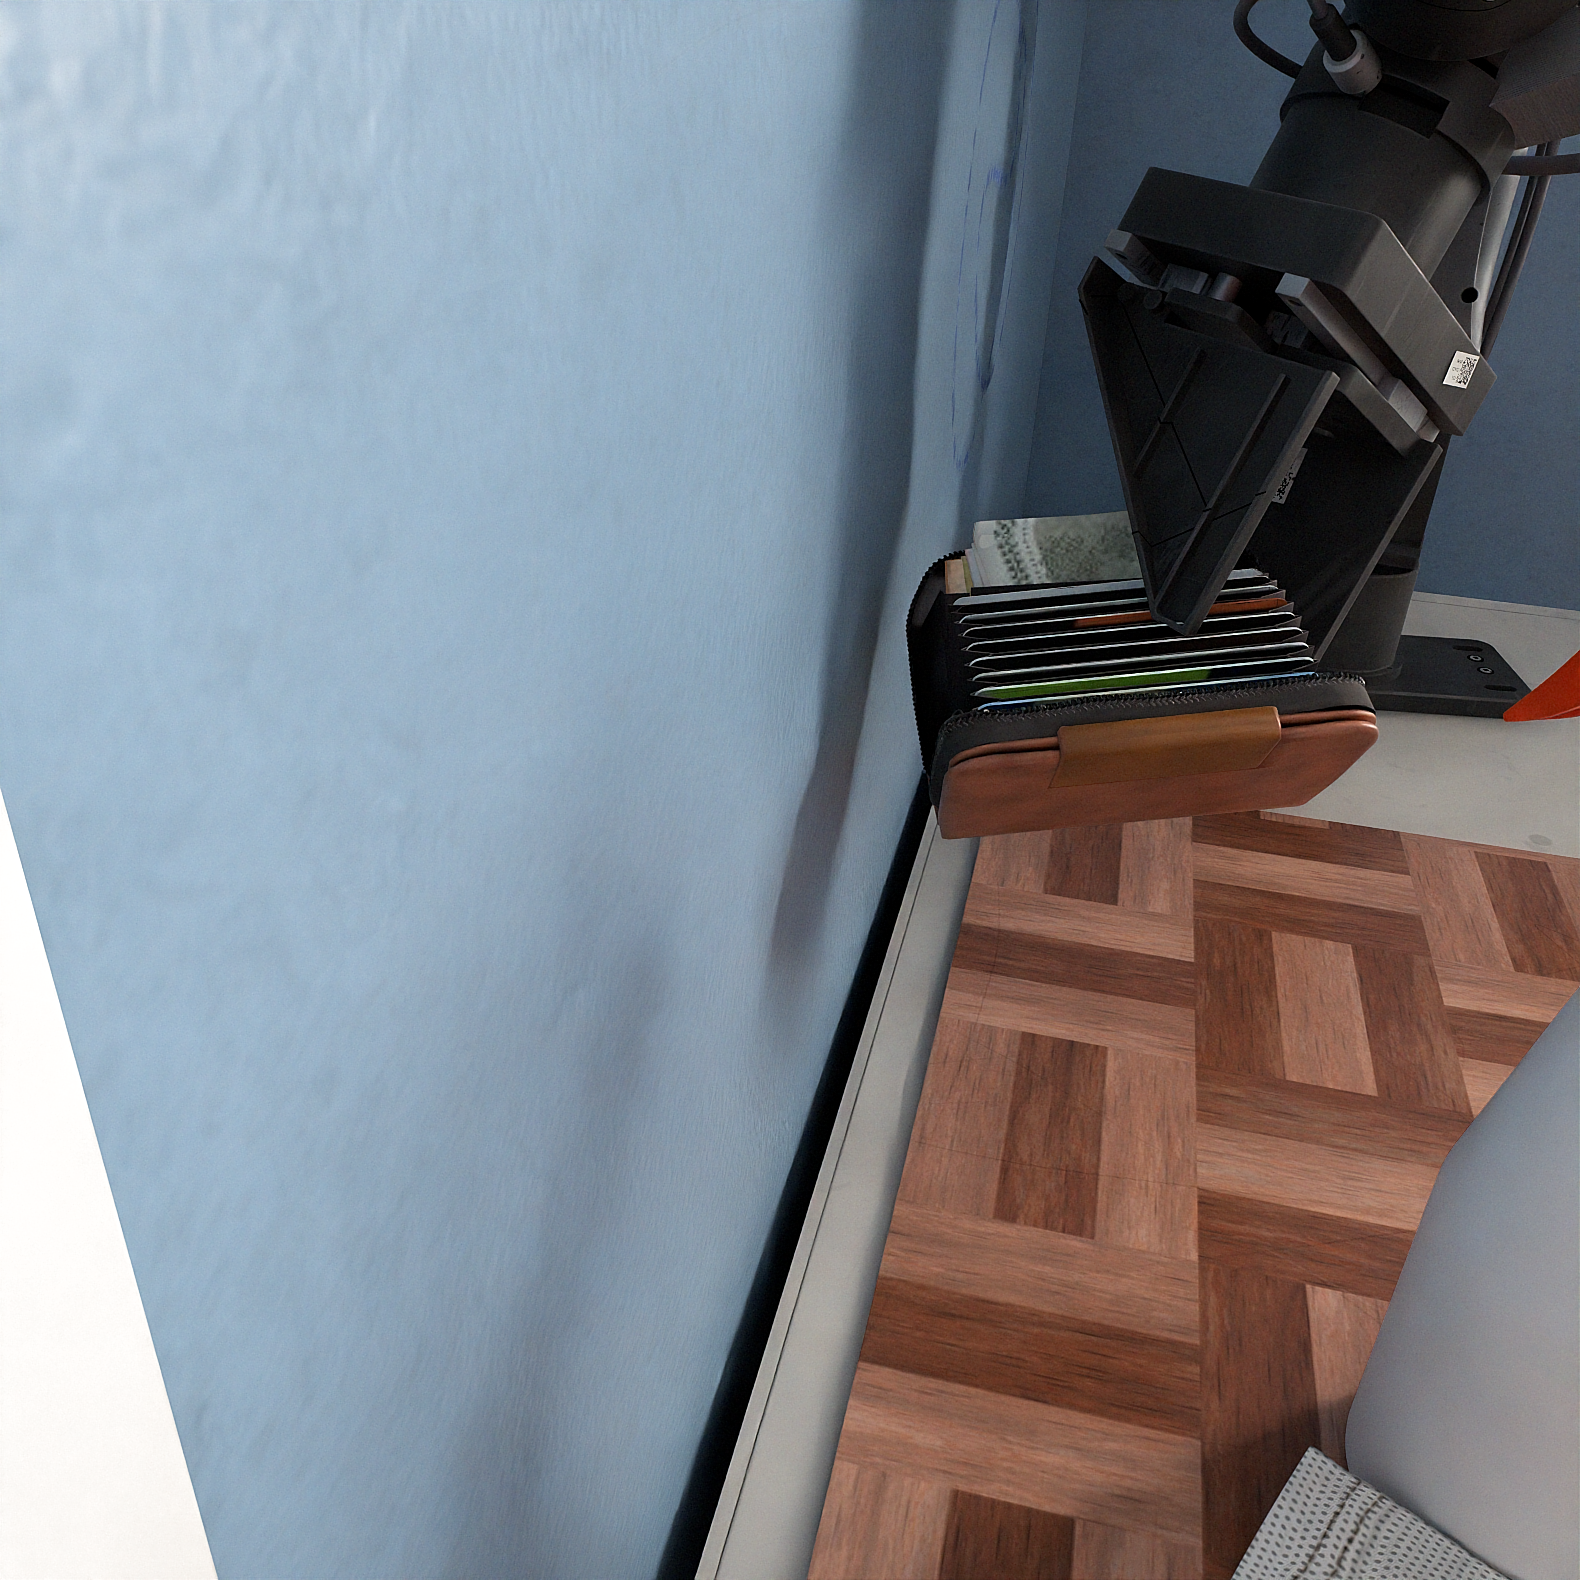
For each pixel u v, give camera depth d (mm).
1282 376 353
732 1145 321
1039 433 1093
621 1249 237
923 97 356
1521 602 1068
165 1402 100
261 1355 122
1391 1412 304
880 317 344
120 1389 94
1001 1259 381
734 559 240
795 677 309
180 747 97
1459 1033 473
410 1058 142
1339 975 499
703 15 181
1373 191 364
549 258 146
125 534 88
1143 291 389
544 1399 207
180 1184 106
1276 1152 421
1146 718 337
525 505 149
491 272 133
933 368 456
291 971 117
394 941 135
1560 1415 265
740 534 242
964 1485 323
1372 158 363
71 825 88
